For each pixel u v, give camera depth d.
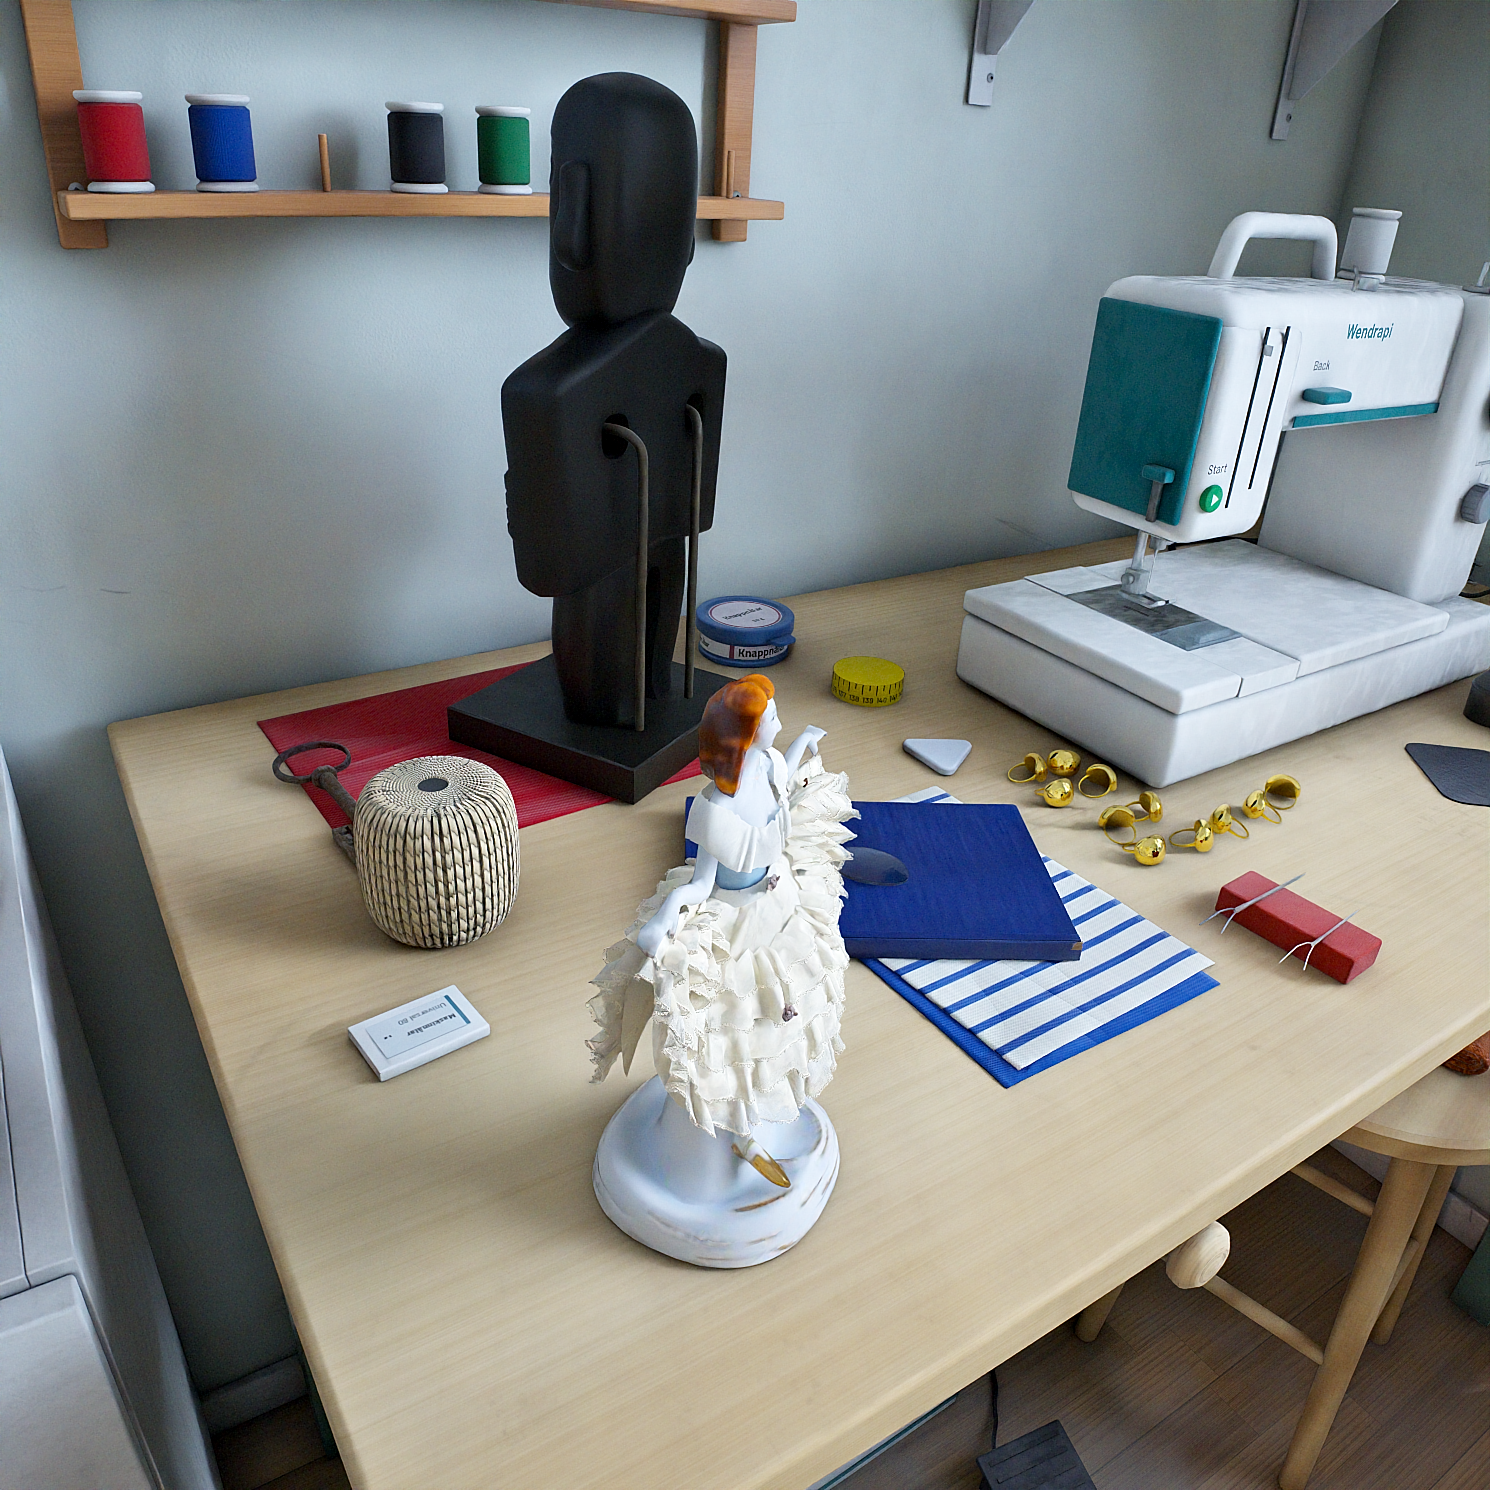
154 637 0.731
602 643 0.664
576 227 0.554
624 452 0.618
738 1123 0.361
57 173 0.588
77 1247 0.393
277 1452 1.034
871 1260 0.399
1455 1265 1.279
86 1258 0.412
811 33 0.795
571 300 0.592
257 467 0.721
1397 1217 0.908
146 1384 0.510
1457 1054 0.897
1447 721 0.826
